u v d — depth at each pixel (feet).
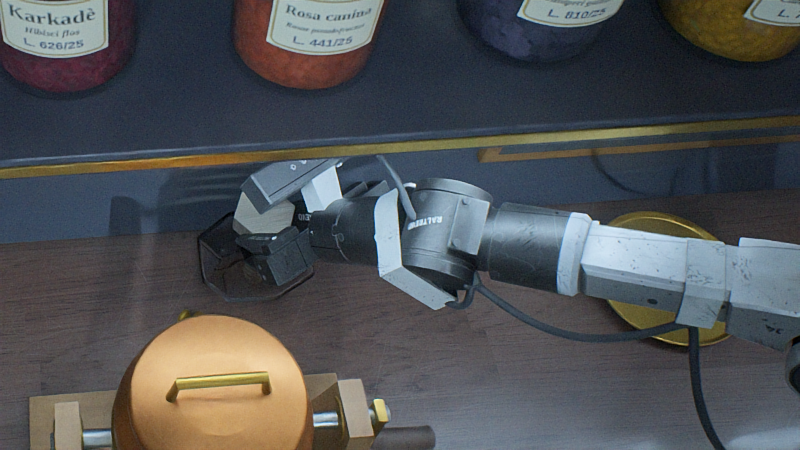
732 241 3.389
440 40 2.036
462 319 3.210
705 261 1.990
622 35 2.048
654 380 3.093
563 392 3.068
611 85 1.970
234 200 3.249
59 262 3.320
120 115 1.916
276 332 3.177
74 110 1.922
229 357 2.196
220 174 3.105
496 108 1.933
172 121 1.908
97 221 3.287
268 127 1.902
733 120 1.946
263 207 2.552
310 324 3.195
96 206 3.204
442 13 2.080
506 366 3.116
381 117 1.918
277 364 2.199
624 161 3.256
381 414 2.340
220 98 1.942
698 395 2.117
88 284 3.272
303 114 1.921
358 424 2.292
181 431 2.102
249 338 2.235
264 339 2.238
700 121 1.944
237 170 3.094
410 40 2.035
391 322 3.201
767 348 3.159
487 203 2.222
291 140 1.884
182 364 2.187
